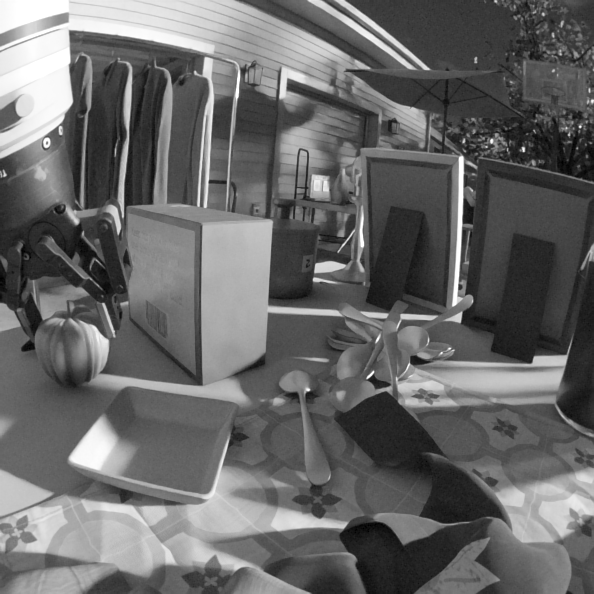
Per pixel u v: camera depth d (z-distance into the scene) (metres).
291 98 4.841
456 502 0.184
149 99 1.412
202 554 0.149
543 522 0.167
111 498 0.168
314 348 0.387
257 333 0.327
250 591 0.113
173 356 0.326
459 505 0.182
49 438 0.200
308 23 4.357
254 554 0.154
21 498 0.147
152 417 0.234
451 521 0.175
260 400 0.287
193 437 0.224
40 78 0.138
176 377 0.304
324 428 0.259
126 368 0.304
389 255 0.530
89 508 0.156
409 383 0.328
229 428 0.214
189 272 0.281
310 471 0.208
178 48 1.504
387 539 0.153
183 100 1.615
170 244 0.299
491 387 0.330
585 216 0.341
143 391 0.238
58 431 0.209
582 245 0.355
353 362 0.323
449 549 0.149
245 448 0.229
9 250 0.198
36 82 0.136
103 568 0.119
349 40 4.956
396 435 0.236
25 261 0.216
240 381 0.311
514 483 0.202
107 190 1.354
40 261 0.219
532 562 0.109
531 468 0.215
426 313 0.527
